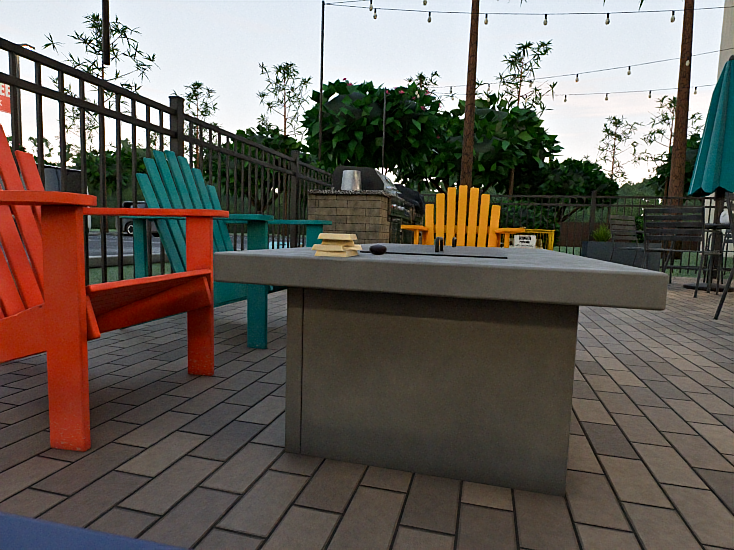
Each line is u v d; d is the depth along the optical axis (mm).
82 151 2152
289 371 1023
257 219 1807
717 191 5059
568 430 885
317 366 1005
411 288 807
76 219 967
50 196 883
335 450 1011
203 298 1514
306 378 1014
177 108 2747
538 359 888
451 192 3514
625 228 6049
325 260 843
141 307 1555
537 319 882
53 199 885
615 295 726
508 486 922
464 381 927
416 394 954
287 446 1040
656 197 6958
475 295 781
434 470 958
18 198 884
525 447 908
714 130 4954
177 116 2751
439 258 932
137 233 2100
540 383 891
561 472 894
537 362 889
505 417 913
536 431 900
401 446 972
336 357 992
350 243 879
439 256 1023
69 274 979
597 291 732
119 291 1154
